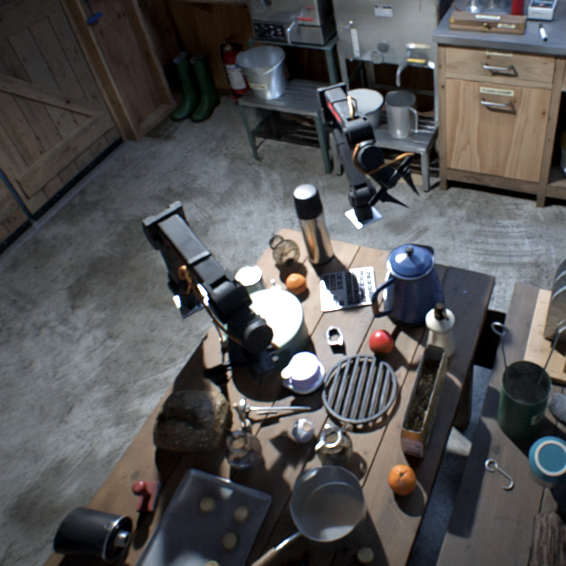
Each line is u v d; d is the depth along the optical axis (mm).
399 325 1430
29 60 2791
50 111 2973
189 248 1127
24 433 2072
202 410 1207
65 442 2032
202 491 1146
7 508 1880
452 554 1053
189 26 3565
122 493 1154
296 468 1177
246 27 3408
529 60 2278
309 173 3141
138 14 3313
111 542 1034
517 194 2874
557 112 2394
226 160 3295
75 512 1066
